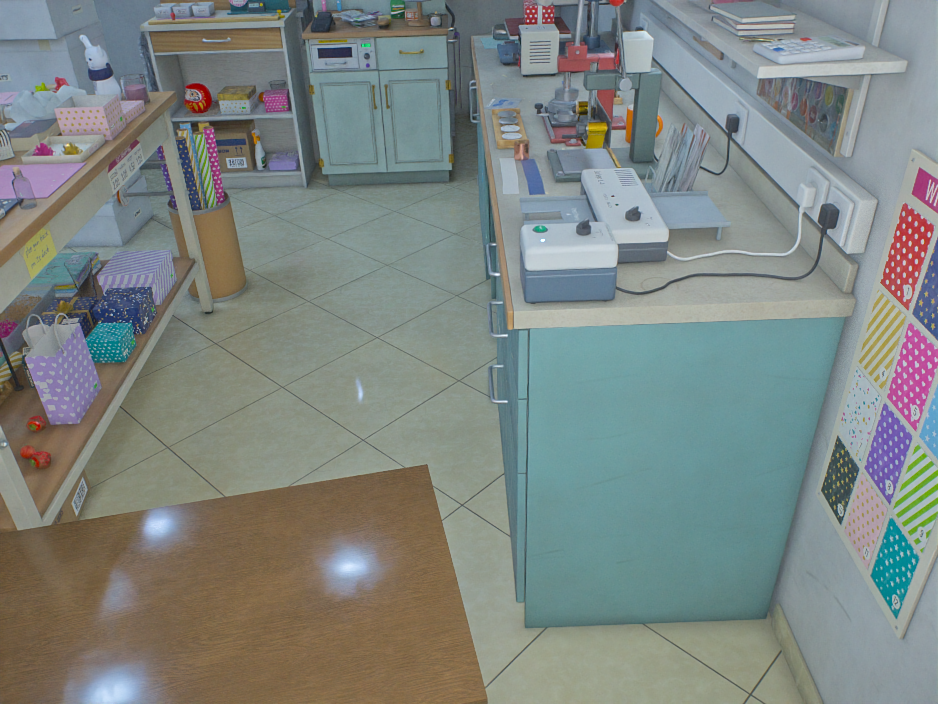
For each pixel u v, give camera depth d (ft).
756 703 5.767
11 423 7.472
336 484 5.739
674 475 5.528
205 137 10.285
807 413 5.261
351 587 4.936
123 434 8.661
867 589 4.821
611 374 5.054
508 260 5.375
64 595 4.950
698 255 5.311
